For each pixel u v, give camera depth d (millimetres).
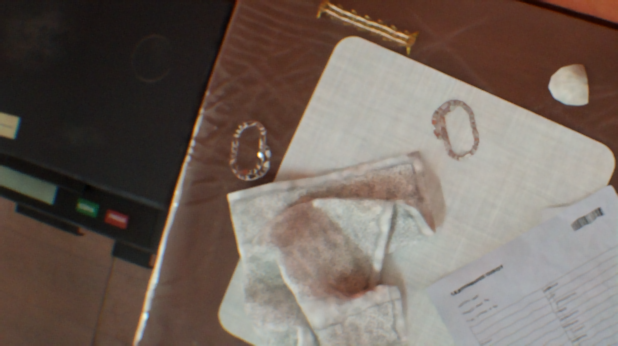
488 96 788
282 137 789
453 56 794
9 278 1555
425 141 785
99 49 961
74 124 954
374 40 795
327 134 786
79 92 957
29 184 969
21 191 968
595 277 775
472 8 797
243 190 761
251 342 771
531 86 792
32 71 960
